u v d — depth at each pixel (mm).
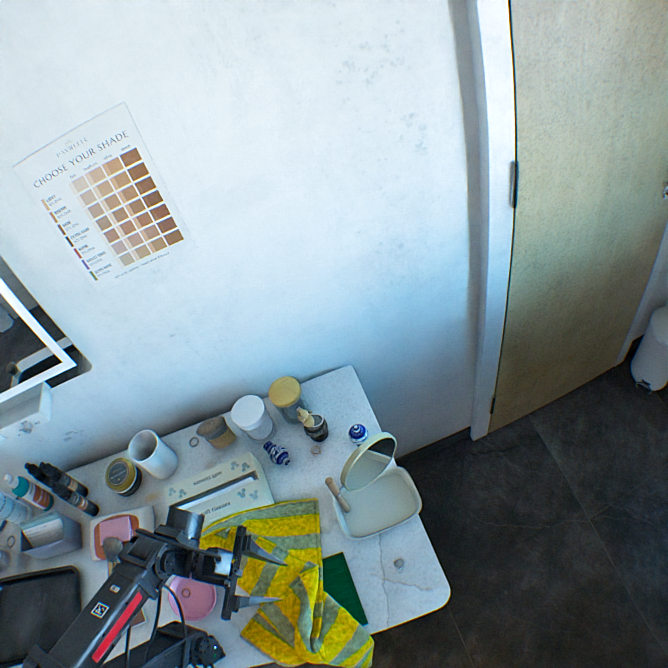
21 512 939
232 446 1007
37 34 412
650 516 1243
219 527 846
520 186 820
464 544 1404
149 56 494
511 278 1018
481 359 1238
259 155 667
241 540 691
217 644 698
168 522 649
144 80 518
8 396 793
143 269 741
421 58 613
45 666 370
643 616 1049
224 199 703
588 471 1437
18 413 808
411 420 1431
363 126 681
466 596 1282
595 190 886
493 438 1633
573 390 1665
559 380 1537
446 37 591
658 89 708
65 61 451
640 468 1369
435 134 727
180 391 998
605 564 1198
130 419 1014
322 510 864
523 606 1202
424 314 1069
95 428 998
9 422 798
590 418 1566
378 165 744
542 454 1536
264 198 726
